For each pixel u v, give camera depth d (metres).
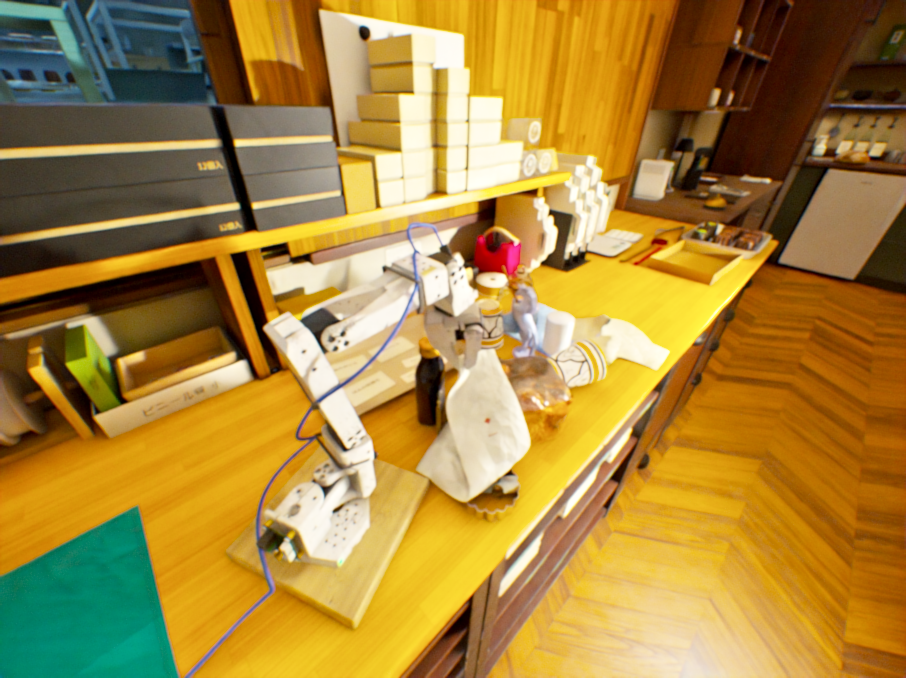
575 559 1.193
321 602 0.345
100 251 0.390
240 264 0.601
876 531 1.284
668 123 1.785
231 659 0.323
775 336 2.373
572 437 0.543
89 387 0.498
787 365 2.107
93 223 0.378
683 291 0.978
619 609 1.076
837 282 3.124
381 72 0.628
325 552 0.370
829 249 3.107
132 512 0.436
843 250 3.048
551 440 0.538
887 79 2.946
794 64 1.996
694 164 1.829
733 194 1.805
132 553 0.396
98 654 0.324
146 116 0.372
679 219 1.609
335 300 0.324
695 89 1.437
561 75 1.053
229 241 0.464
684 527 1.288
